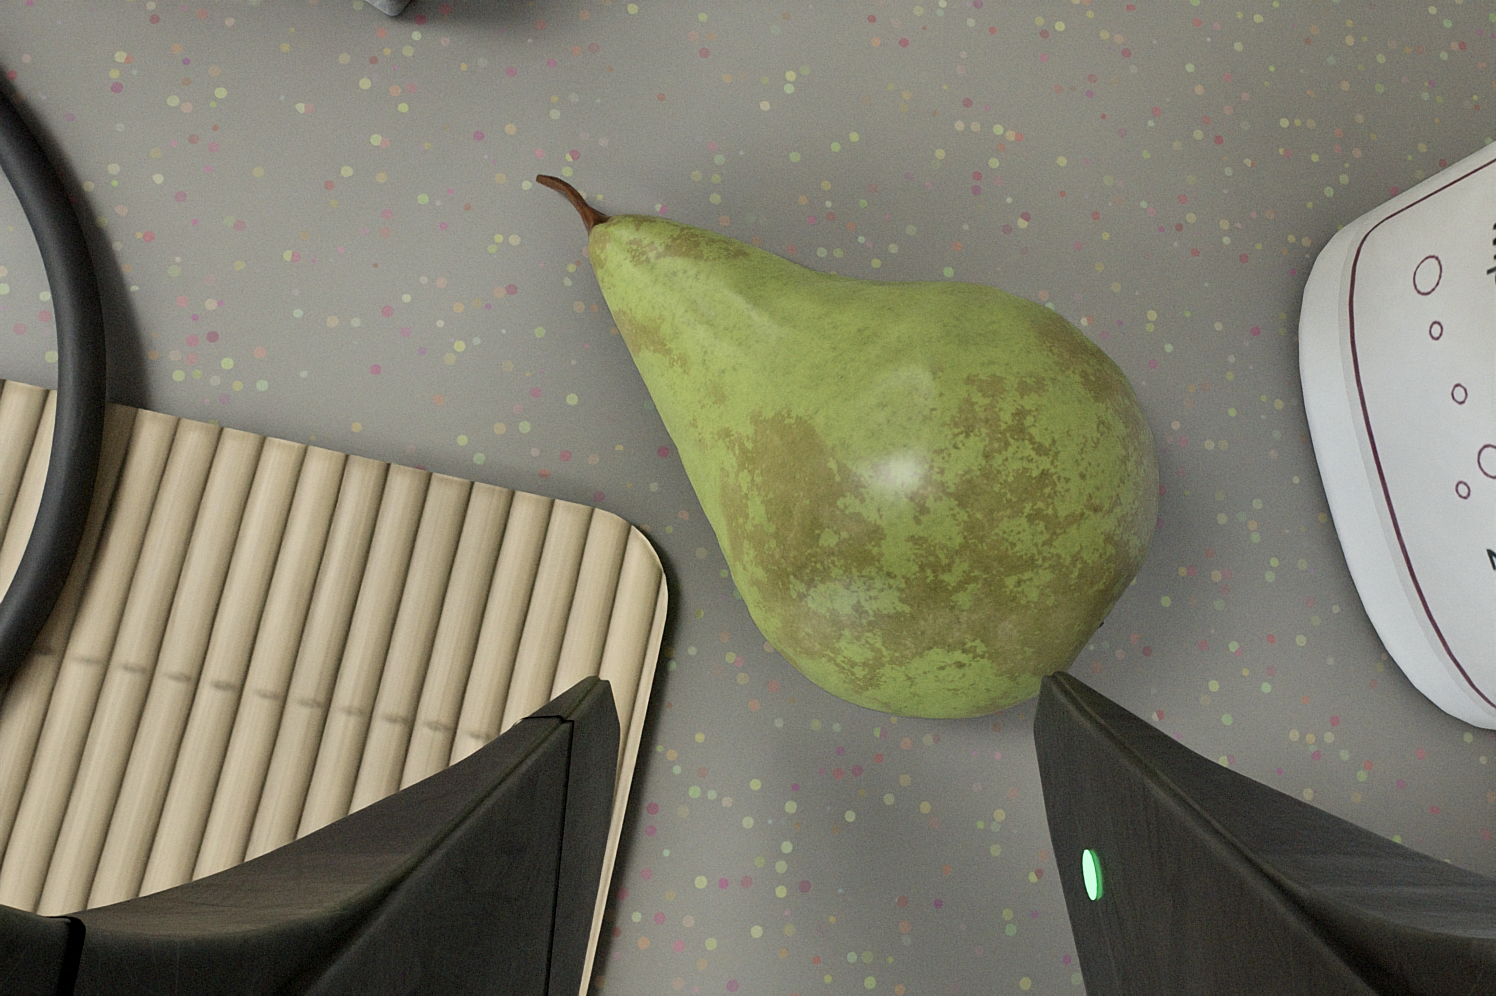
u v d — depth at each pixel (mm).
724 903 189
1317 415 208
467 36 203
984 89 215
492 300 198
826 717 196
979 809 197
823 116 210
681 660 194
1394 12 230
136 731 178
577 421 197
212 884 78
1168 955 97
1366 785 207
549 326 198
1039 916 196
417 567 187
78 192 191
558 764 118
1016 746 199
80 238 185
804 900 191
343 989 70
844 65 212
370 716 182
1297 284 219
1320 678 208
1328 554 212
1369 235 198
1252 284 217
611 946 186
